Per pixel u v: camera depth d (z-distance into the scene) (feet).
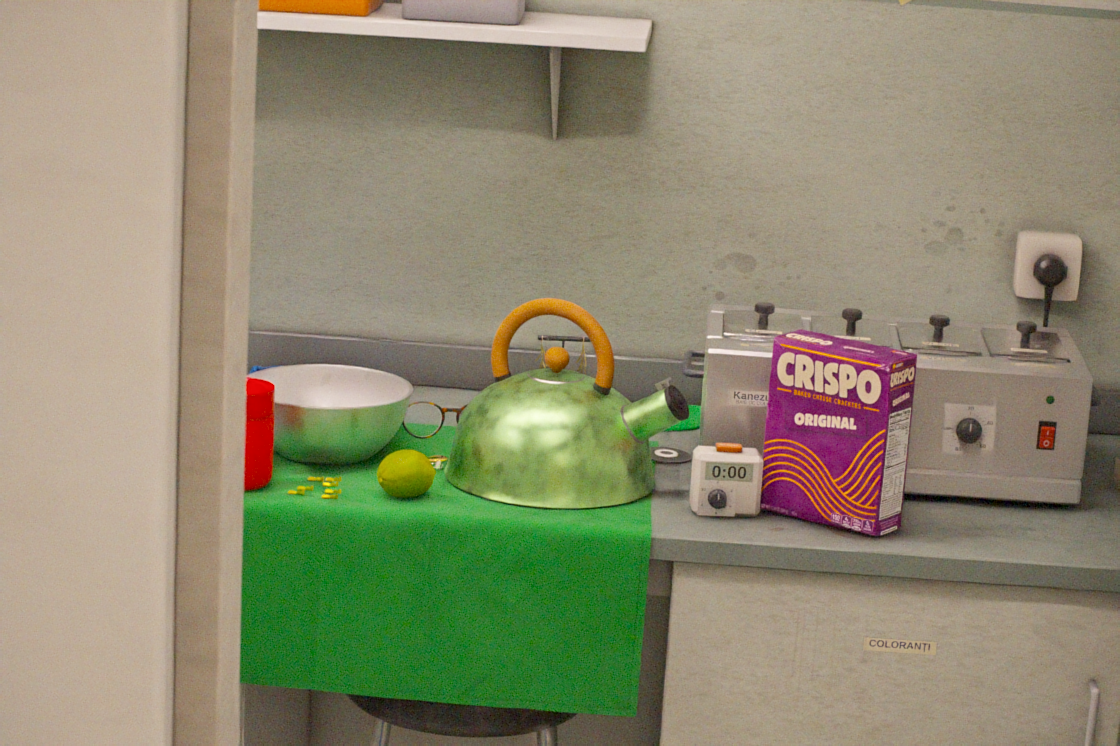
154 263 1.924
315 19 10.778
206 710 2.147
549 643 9.956
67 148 1.908
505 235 11.657
